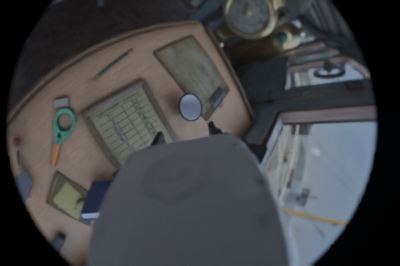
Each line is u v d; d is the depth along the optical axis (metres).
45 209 0.112
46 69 0.526
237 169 0.056
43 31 0.380
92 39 0.797
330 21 0.747
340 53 0.567
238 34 0.591
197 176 0.058
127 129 0.289
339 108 0.301
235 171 0.055
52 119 0.168
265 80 1.255
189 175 0.060
